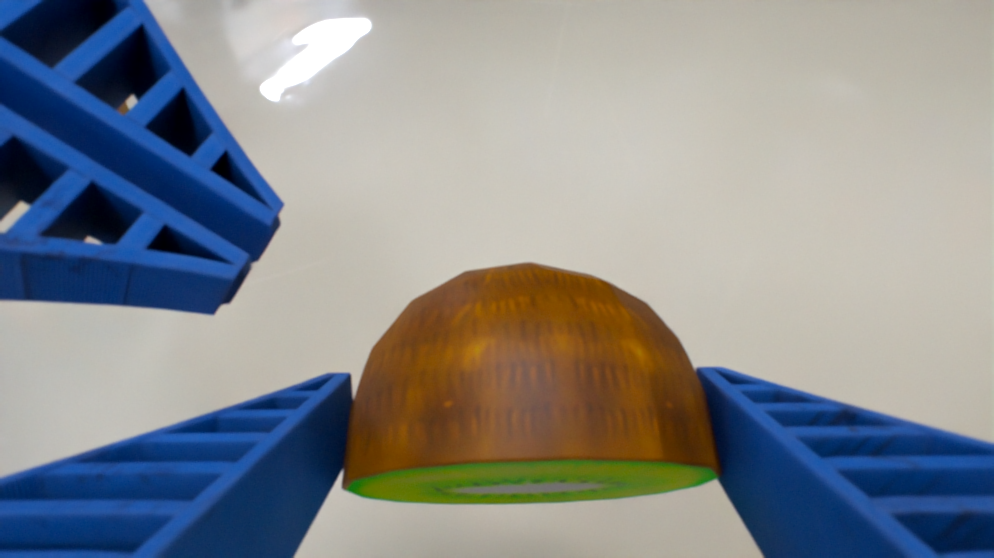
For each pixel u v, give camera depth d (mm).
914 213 240
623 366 74
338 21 566
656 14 444
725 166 286
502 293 81
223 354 249
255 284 281
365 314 252
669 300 228
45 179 70
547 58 418
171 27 655
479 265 263
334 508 187
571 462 69
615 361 74
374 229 298
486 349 73
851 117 299
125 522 53
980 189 244
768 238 244
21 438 233
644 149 310
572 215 278
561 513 173
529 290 81
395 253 280
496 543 170
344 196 326
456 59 445
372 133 378
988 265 214
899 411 179
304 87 456
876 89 314
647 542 163
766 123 308
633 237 259
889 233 235
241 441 70
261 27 596
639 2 468
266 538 65
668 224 262
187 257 70
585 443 68
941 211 239
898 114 294
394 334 84
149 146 73
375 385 80
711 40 394
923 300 208
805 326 208
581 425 69
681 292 230
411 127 374
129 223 73
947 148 268
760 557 155
